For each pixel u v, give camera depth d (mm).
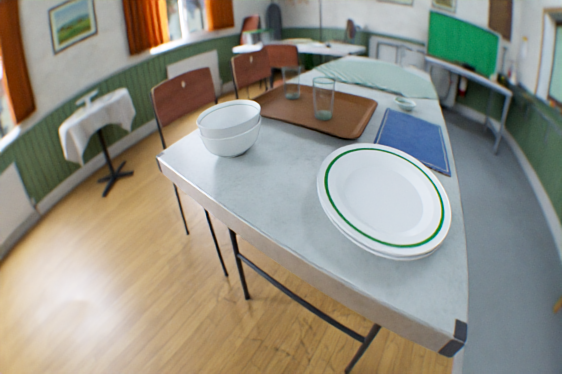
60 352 620
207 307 983
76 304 888
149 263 1186
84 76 1814
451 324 167
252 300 1007
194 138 600
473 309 692
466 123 2462
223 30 3480
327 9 3778
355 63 1370
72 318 809
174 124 2980
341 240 296
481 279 788
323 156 467
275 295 1020
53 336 670
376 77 1044
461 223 273
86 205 1676
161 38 2526
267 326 902
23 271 946
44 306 794
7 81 839
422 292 211
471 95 2513
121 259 1199
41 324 687
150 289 1047
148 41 2403
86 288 992
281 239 309
